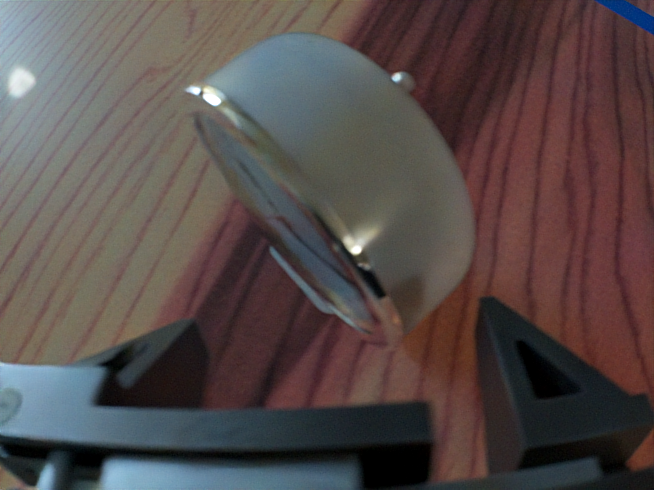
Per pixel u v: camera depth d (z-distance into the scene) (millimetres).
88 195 276
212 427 69
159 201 269
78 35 315
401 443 64
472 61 273
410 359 233
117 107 291
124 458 68
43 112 299
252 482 63
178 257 259
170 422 70
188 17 305
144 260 261
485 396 117
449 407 225
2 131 300
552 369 100
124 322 253
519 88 265
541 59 269
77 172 282
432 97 269
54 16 326
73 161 284
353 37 285
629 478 53
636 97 257
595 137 253
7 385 77
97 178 279
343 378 234
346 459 65
